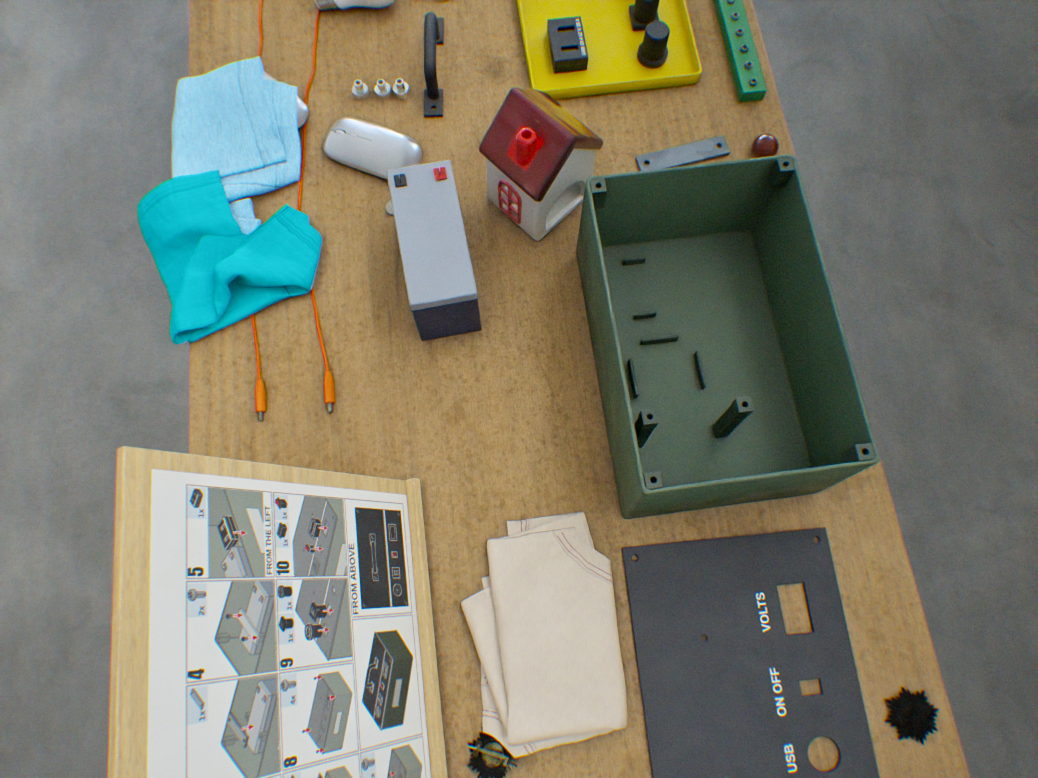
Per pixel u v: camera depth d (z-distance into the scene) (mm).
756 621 730
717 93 921
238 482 602
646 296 834
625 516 751
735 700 709
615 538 758
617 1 958
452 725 705
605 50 935
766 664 718
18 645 1528
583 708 688
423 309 746
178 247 841
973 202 1850
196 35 942
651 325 824
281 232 833
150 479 544
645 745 701
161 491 548
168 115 1912
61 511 1609
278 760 563
